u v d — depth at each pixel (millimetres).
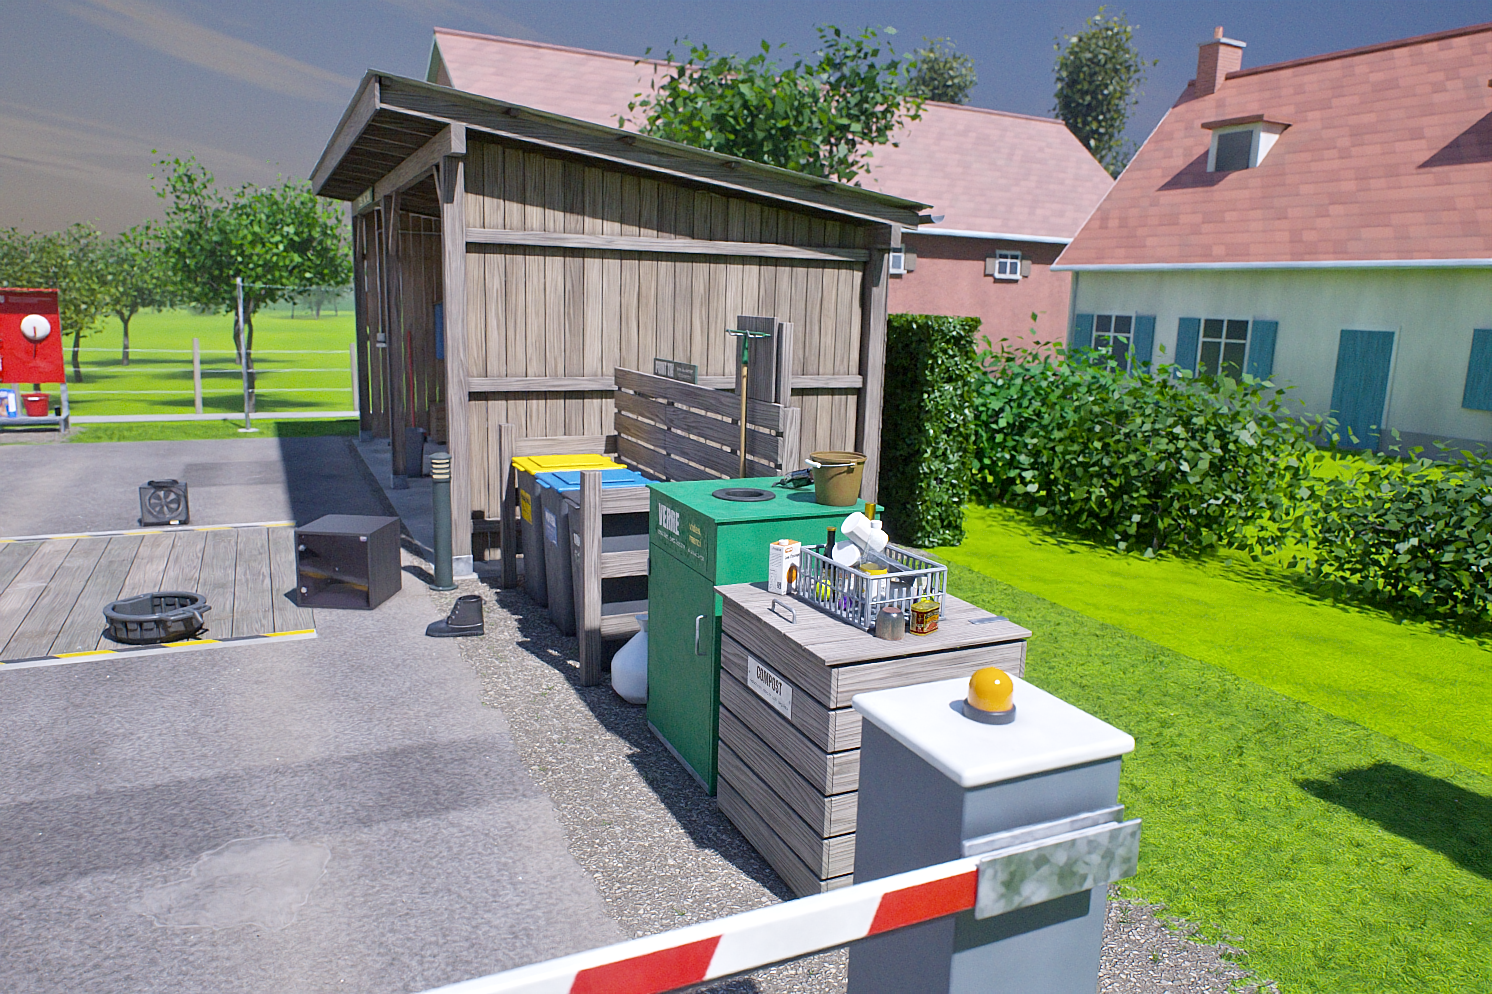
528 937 2878
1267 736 4393
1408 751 4283
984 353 10284
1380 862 3405
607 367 6731
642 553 4747
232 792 3646
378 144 7307
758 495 3980
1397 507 6985
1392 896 3207
